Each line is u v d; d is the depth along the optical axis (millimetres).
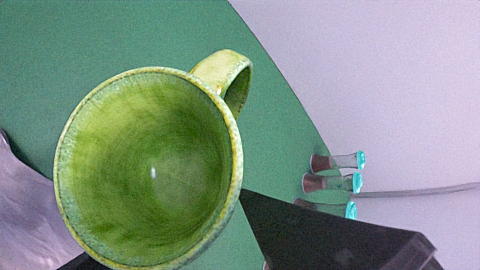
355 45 364
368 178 652
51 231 139
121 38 245
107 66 228
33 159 145
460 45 214
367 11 298
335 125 557
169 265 57
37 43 154
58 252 137
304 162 524
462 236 305
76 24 195
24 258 99
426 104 349
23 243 106
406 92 365
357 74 410
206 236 62
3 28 111
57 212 152
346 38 363
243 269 322
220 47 381
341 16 335
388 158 534
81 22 201
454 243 315
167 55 297
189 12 340
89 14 209
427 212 473
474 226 285
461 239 302
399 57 323
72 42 192
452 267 267
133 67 255
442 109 327
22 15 131
